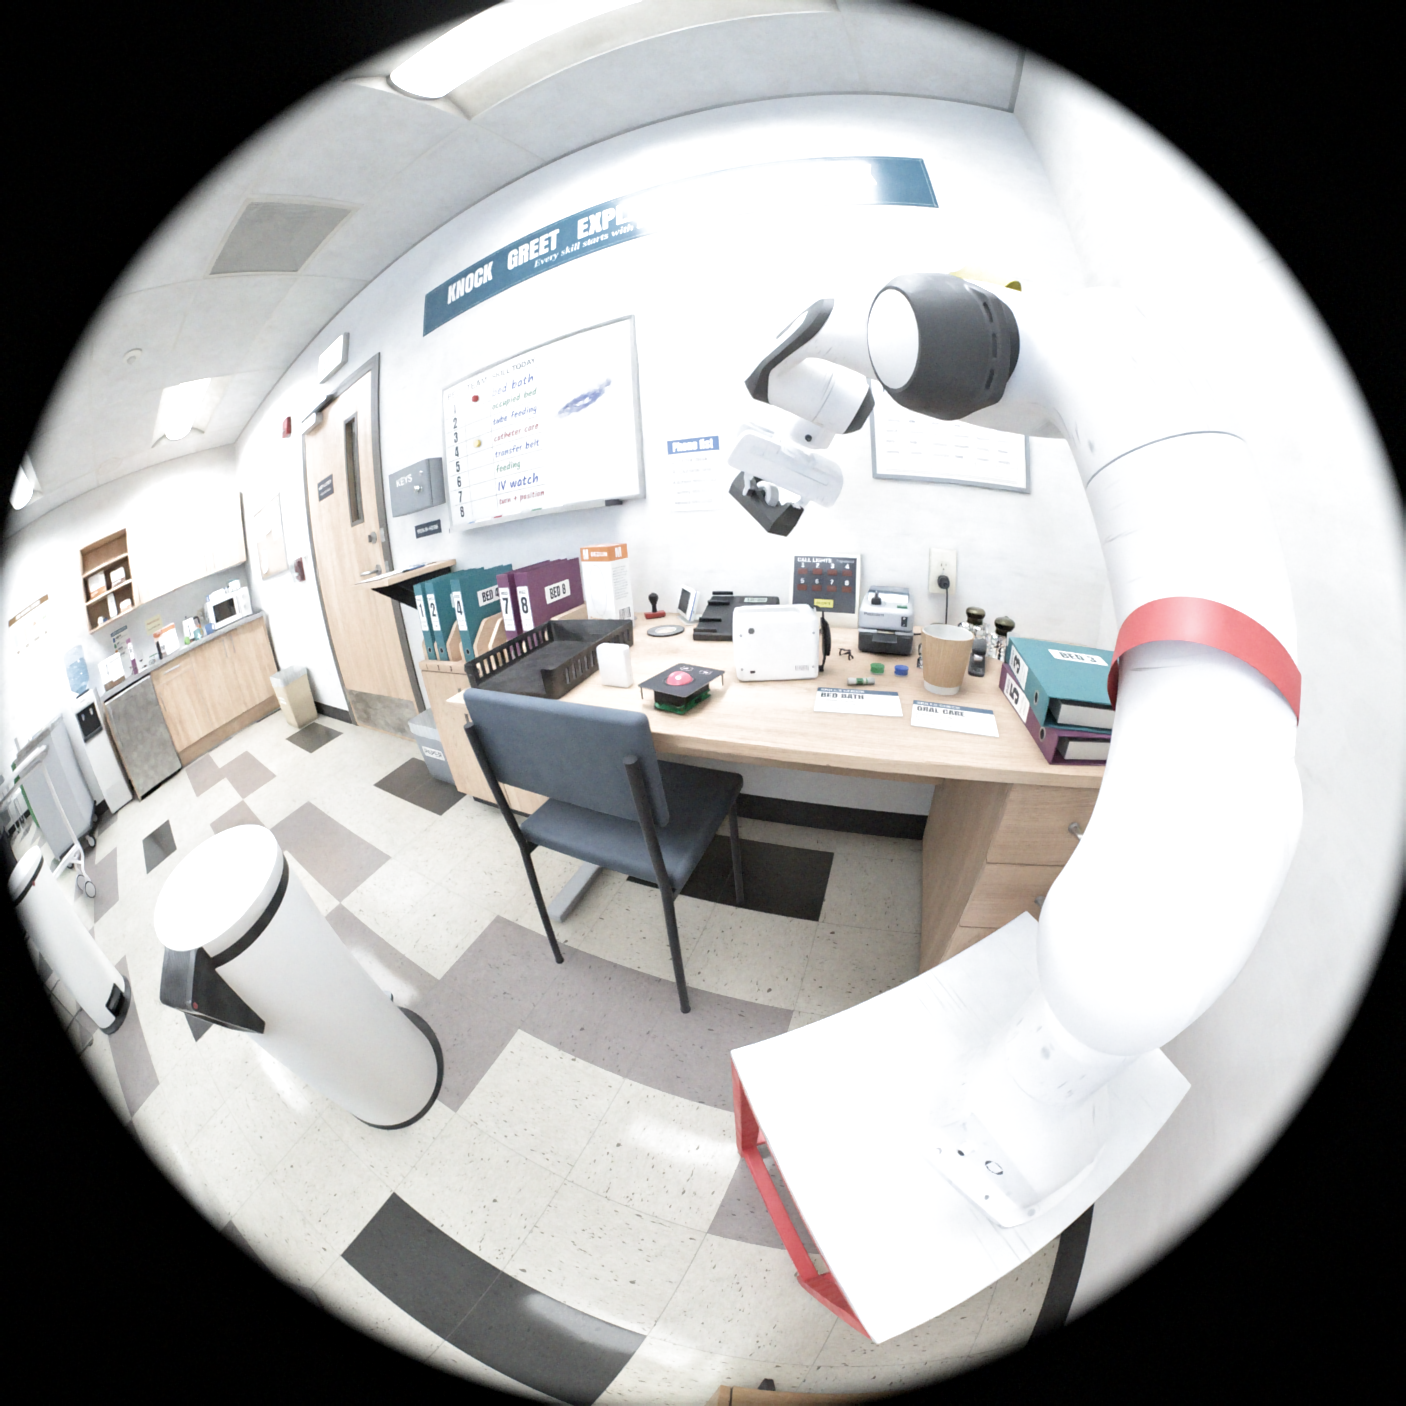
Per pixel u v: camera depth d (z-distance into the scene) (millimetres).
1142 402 99
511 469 1430
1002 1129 184
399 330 1323
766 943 1157
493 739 822
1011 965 405
